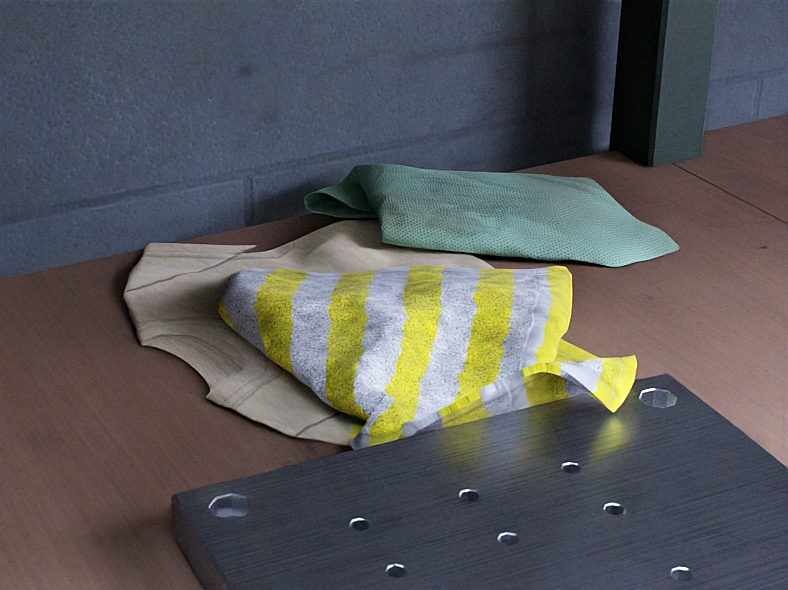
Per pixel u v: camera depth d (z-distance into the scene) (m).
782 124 1.145
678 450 0.685
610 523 0.633
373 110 1.024
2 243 0.926
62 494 0.689
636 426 0.703
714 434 0.698
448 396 0.758
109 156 0.938
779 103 1.219
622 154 1.083
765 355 0.818
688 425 0.704
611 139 1.093
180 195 0.975
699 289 0.889
